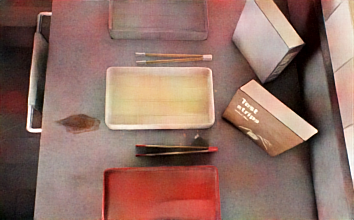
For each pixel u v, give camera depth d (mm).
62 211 835
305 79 953
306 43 942
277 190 902
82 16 994
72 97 921
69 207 839
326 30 868
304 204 899
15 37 1913
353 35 747
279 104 735
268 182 906
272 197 896
